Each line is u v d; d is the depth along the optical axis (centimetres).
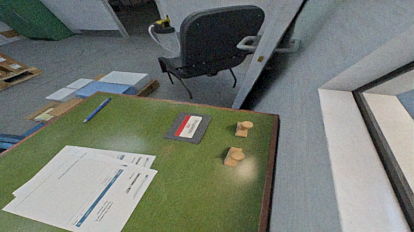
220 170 26.9
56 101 143.8
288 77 45.8
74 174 27.1
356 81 21.2
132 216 22.3
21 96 178.8
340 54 23.2
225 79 191.1
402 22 14.2
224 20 76.7
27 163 29.1
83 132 34.3
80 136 33.5
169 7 237.3
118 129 34.6
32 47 297.3
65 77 207.9
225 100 161.3
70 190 25.1
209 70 124.9
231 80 189.0
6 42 318.6
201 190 24.6
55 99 136.1
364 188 13.5
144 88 161.9
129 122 36.1
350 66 18.9
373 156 15.7
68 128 35.3
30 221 22.3
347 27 24.6
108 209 22.9
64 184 25.9
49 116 134.6
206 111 38.0
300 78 35.5
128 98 42.8
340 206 12.6
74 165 28.4
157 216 22.2
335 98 22.4
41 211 23.0
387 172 14.3
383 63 17.5
